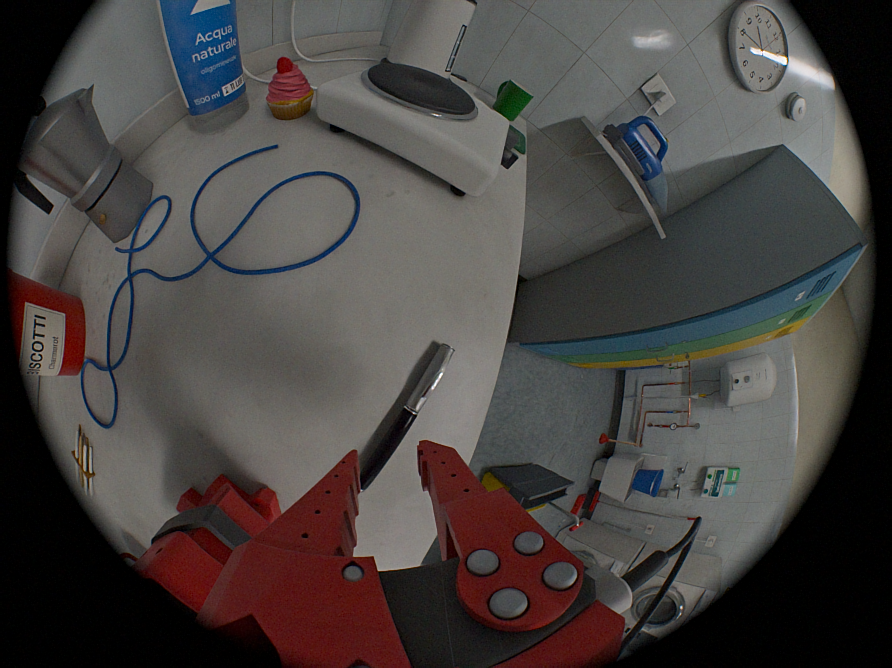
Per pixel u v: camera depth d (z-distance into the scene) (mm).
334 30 235
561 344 853
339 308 131
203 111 83
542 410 1119
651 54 158
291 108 152
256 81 164
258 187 130
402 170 205
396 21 329
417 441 114
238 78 95
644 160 338
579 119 445
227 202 112
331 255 142
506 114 408
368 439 102
